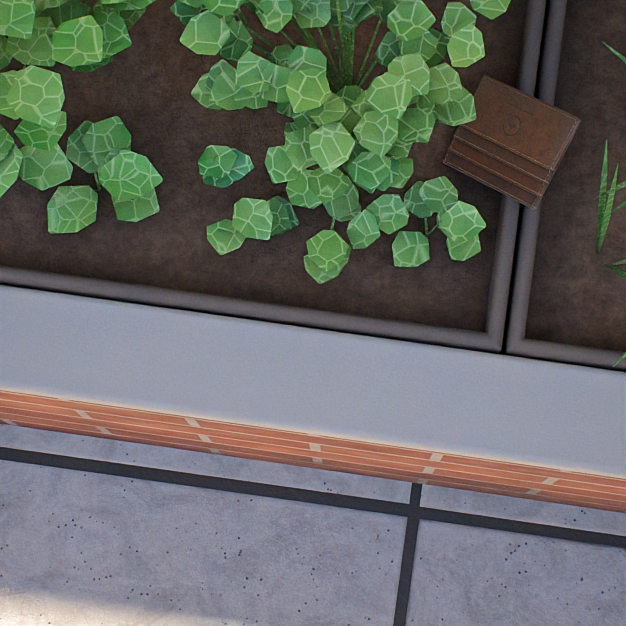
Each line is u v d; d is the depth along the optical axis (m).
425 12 1.229
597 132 1.421
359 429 1.347
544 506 1.793
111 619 1.783
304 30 1.296
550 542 1.787
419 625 1.776
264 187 1.419
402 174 1.348
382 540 1.791
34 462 1.812
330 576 1.786
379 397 1.351
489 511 1.793
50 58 1.267
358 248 1.355
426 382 1.352
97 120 1.431
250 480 1.804
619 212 1.410
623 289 1.400
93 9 1.345
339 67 1.434
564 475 1.490
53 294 1.370
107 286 1.369
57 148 1.378
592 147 1.420
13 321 1.366
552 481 1.560
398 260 1.389
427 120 1.265
